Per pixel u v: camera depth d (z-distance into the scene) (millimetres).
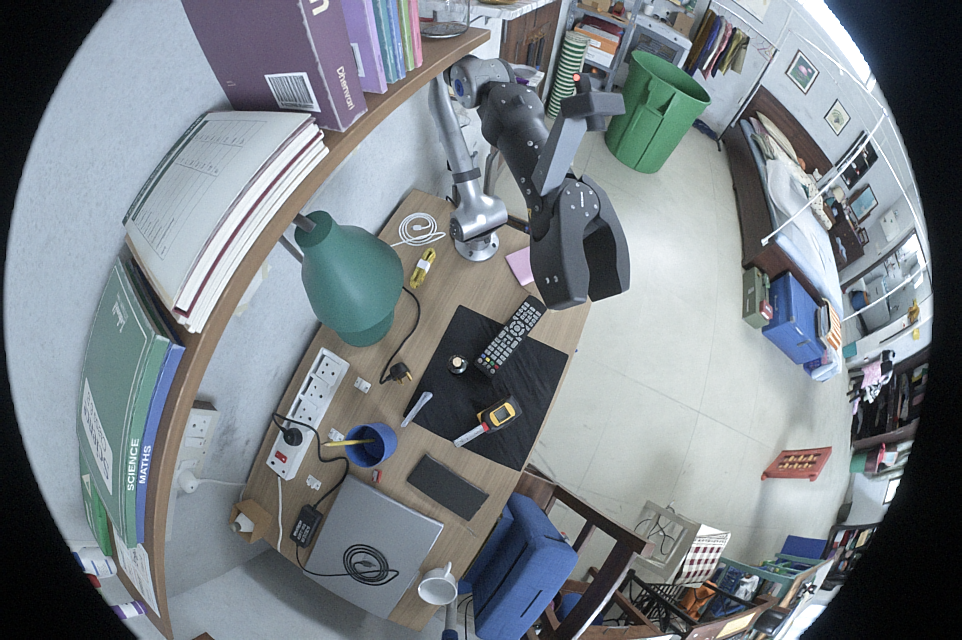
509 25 737
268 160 140
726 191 1853
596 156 1840
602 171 1789
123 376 101
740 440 1174
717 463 1142
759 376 1306
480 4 355
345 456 540
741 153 1740
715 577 809
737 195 1856
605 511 1108
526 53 1036
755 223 1476
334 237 254
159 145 152
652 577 927
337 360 571
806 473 655
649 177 1805
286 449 502
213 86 177
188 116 170
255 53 133
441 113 472
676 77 1314
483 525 498
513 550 474
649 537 1032
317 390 548
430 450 552
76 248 81
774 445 1124
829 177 1202
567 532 1080
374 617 623
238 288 168
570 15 1210
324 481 517
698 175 1878
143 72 75
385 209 723
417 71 241
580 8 1129
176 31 78
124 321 114
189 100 158
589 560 1014
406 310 649
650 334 1409
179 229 124
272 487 499
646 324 1428
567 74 1539
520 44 919
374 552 448
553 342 629
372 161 570
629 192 1736
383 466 537
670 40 1404
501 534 567
